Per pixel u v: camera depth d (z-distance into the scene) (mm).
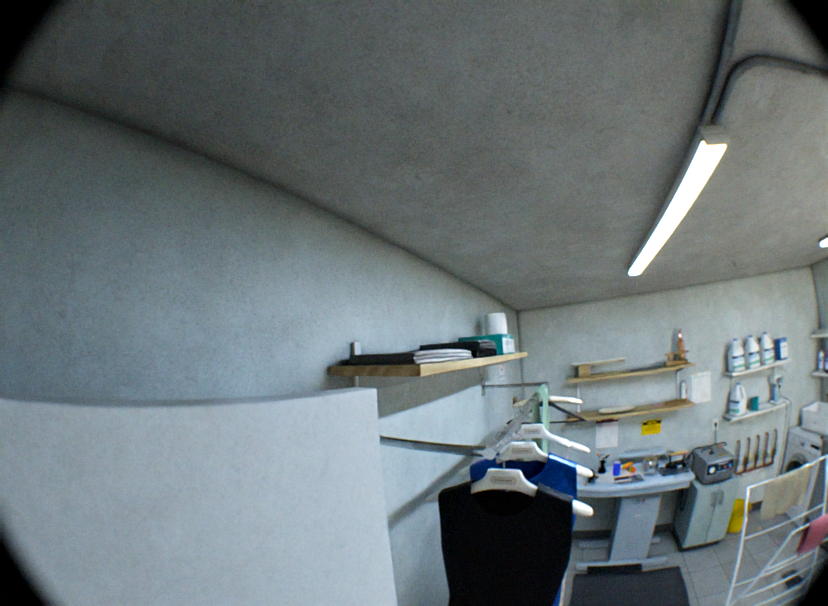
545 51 266
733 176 410
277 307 557
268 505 198
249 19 183
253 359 490
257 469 201
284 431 235
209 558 131
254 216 521
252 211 516
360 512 289
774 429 1078
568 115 388
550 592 419
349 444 300
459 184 633
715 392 1582
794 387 1001
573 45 245
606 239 952
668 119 328
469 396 1403
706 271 1379
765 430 1150
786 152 223
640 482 1488
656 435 1844
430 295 1171
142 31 118
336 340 696
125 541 79
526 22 224
